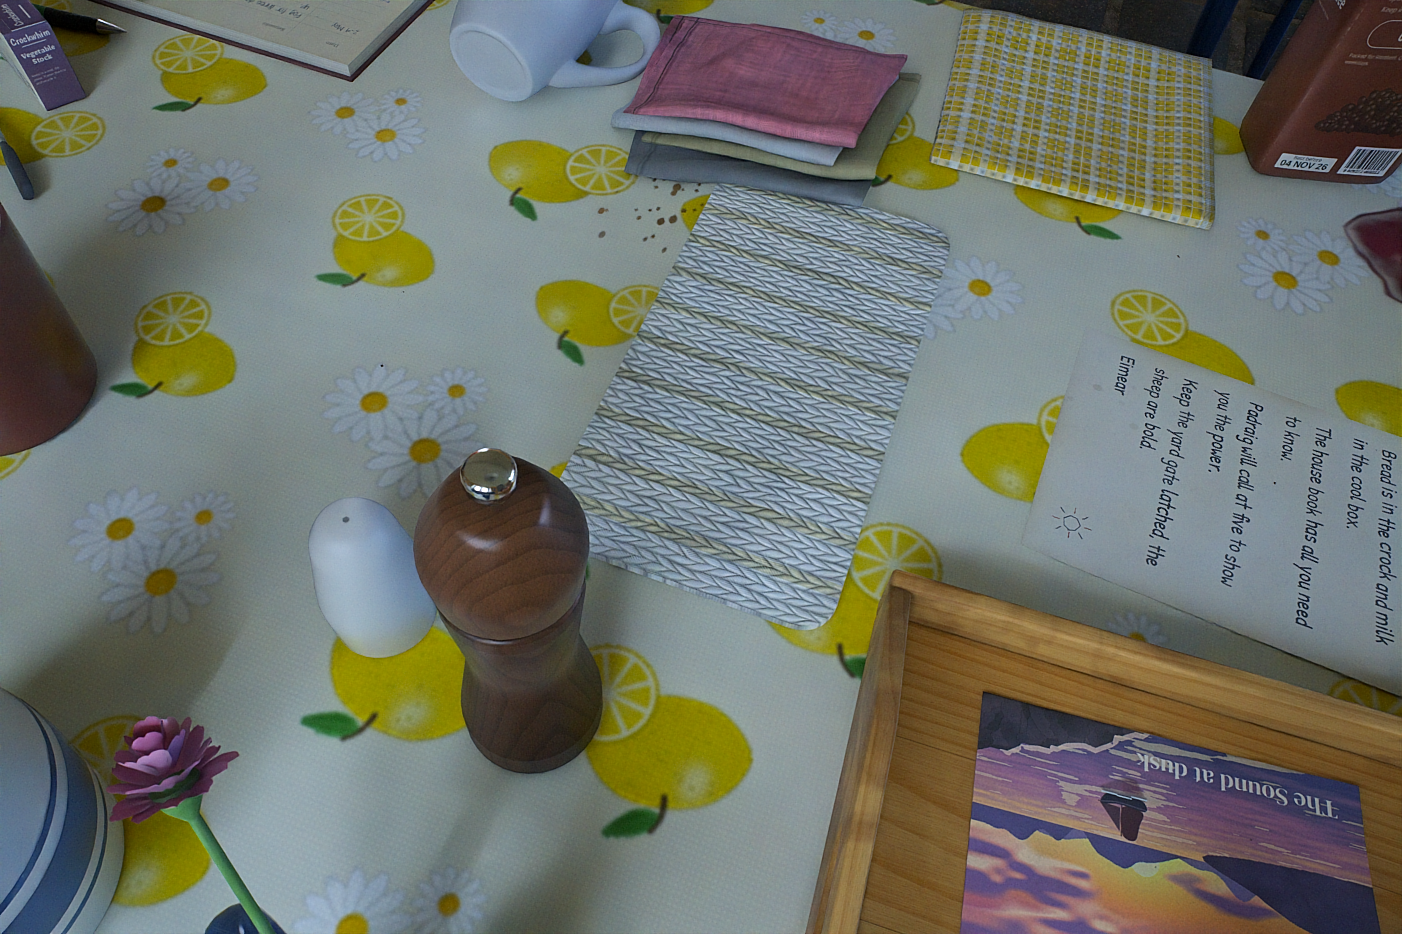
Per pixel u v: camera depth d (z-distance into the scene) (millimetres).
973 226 571
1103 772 389
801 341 511
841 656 420
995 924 356
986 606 402
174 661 405
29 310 419
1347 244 580
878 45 665
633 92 624
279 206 554
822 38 654
